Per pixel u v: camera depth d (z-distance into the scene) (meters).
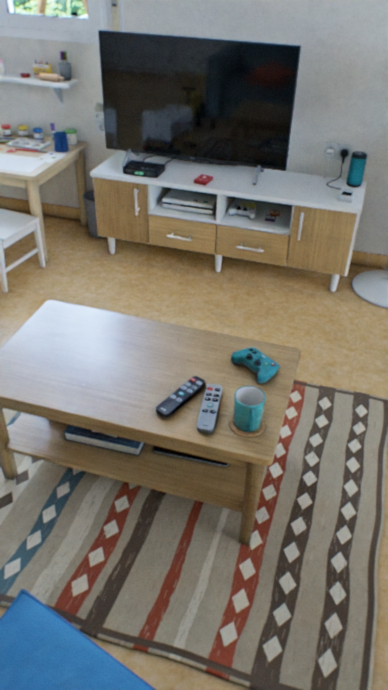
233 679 1.393
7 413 2.129
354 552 1.687
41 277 2.966
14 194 3.598
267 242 2.818
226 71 2.624
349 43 2.593
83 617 1.508
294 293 2.904
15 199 3.604
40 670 0.885
